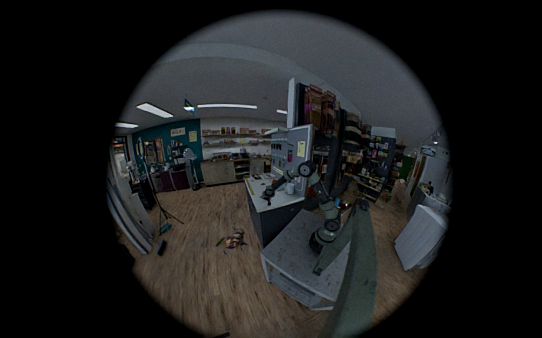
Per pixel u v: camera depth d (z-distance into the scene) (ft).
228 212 5.998
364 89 2.588
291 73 2.282
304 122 3.129
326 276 1.068
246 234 4.529
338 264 1.230
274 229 3.051
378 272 2.034
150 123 3.891
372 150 7.539
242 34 0.804
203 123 7.993
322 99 2.877
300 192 3.221
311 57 1.753
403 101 1.751
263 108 7.421
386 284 1.395
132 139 3.383
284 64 2.019
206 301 1.327
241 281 2.359
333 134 3.664
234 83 3.347
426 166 3.811
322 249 1.330
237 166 10.411
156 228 3.075
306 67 2.327
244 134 10.336
